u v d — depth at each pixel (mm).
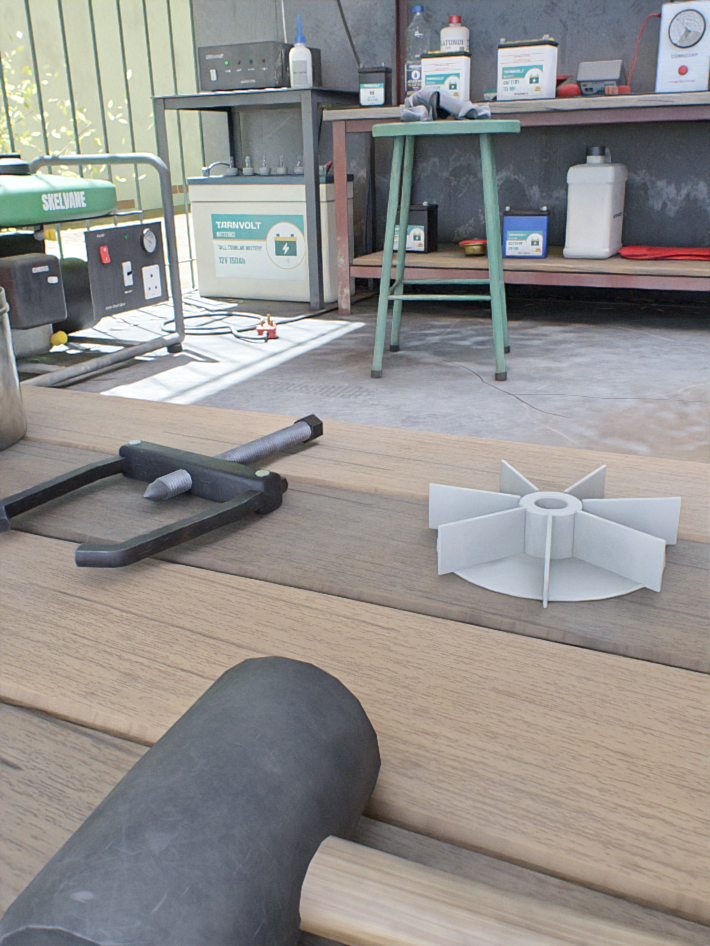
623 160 2598
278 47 2543
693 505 509
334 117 2390
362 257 2556
